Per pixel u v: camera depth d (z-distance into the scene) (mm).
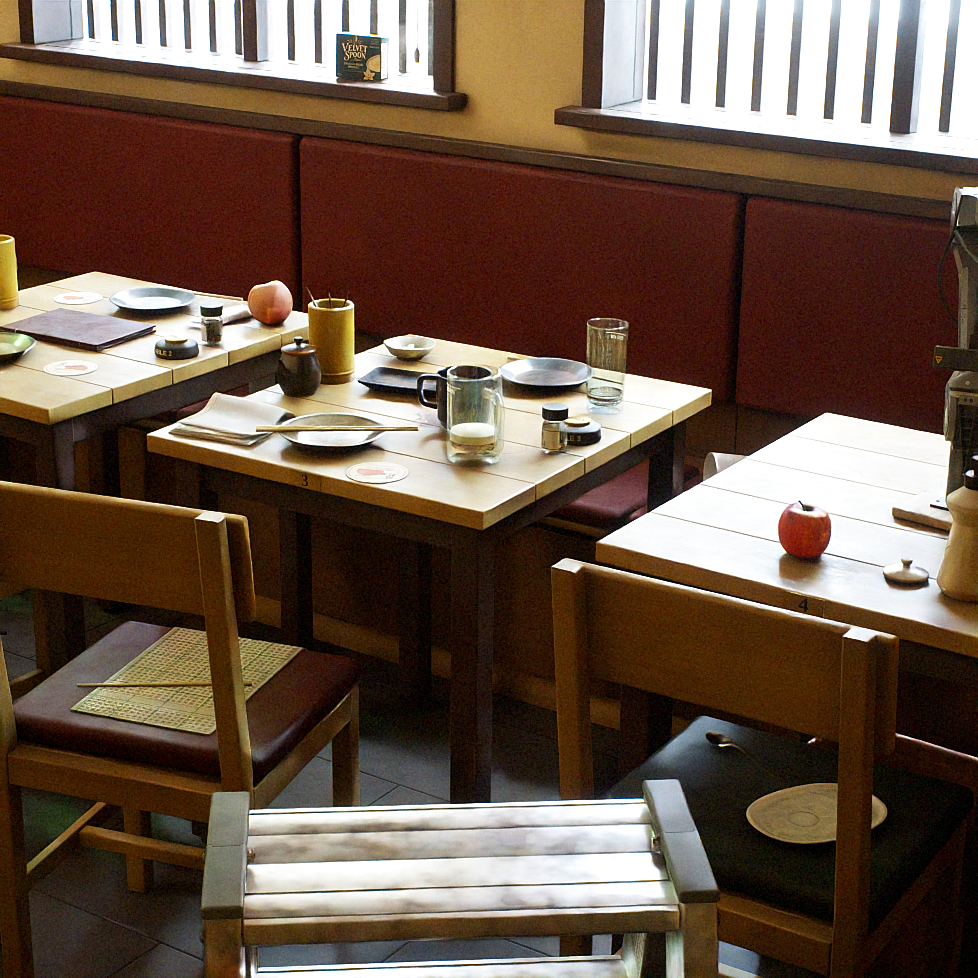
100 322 3544
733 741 2596
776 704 2196
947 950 2559
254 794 2565
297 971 1952
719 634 2199
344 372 3243
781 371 3642
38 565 2534
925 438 3018
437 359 3392
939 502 2693
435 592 3763
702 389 3246
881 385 3538
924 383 3491
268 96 4201
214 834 1718
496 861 1718
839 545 2590
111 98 4411
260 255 4267
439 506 2727
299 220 4203
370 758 3517
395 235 4050
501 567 3657
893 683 2106
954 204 2686
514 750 3553
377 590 3843
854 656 2070
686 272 3696
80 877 3125
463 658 2822
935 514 2660
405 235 4036
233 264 4317
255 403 3045
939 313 3439
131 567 2483
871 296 3502
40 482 3207
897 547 2586
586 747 2338
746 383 3689
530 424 3058
